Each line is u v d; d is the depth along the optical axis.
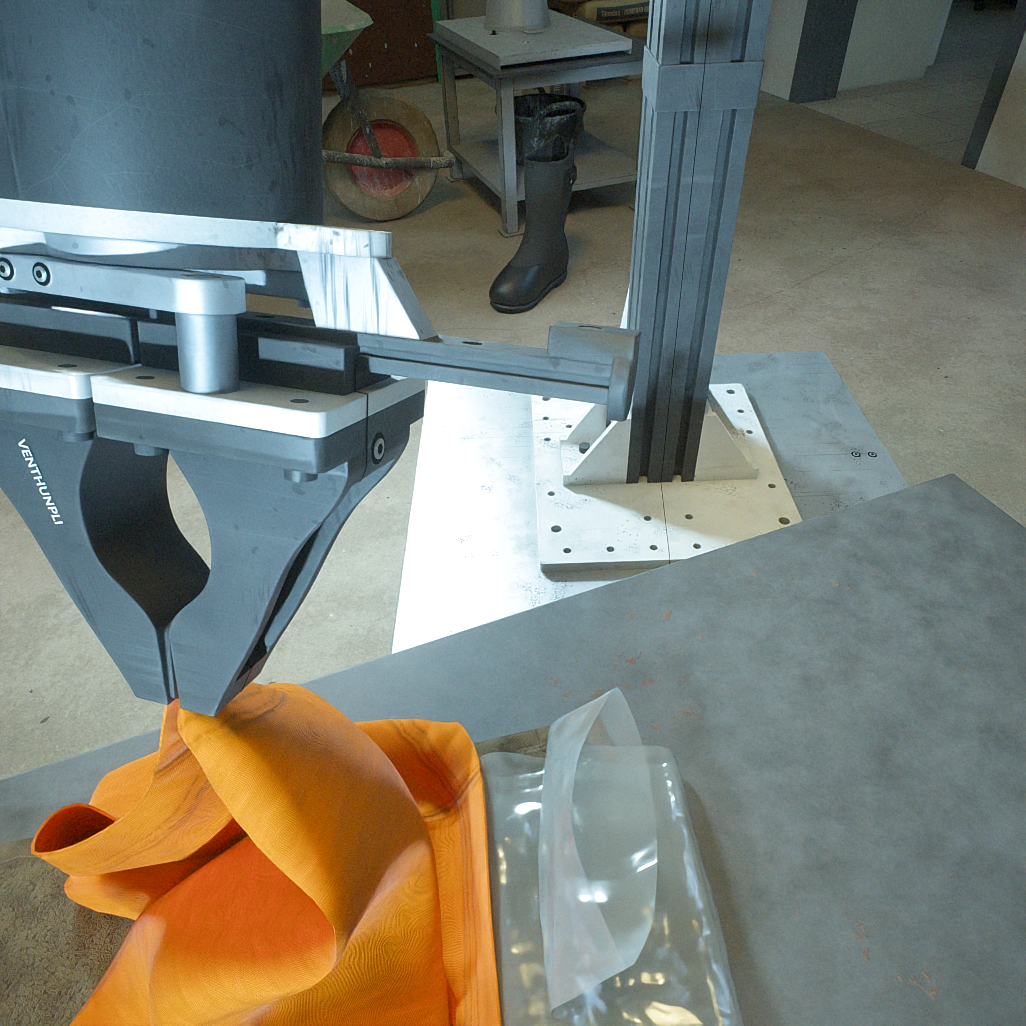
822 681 0.338
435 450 0.719
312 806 0.178
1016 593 0.372
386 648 1.132
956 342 1.737
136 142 0.106
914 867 0.276
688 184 0.484
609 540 0.605
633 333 0.118
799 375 0.795
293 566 0.162
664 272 0.535
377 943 0.230
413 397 0.150
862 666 0.343
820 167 2.659
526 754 0.311
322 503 0.130
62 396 0.124
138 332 0.131
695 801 0.298
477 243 2.261
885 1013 0.243
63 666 1.128
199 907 0.202
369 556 1.280
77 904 0.273
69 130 0.104
